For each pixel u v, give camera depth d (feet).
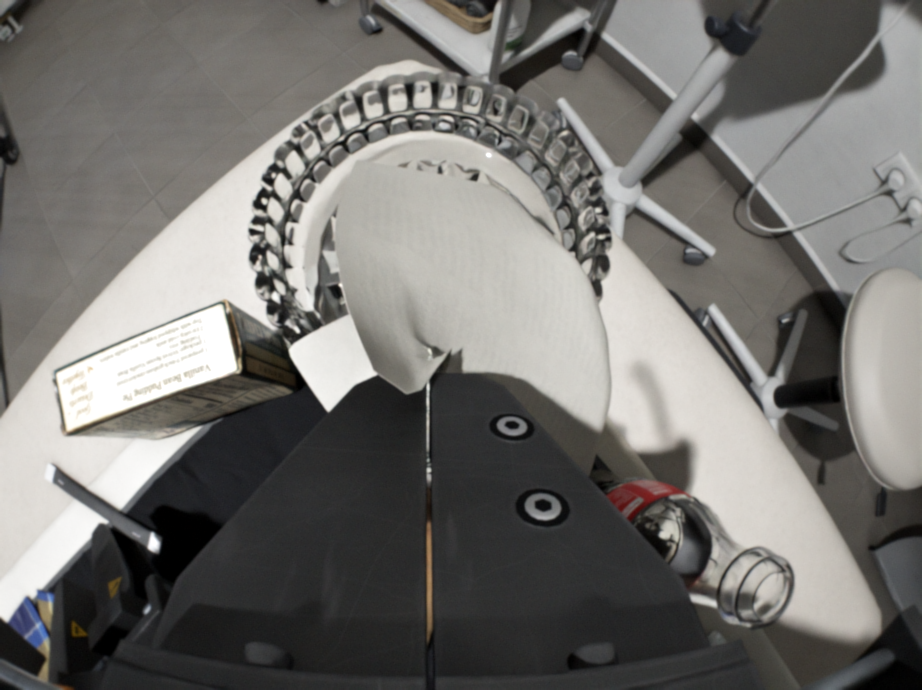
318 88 3.553
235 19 3.658
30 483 0.850
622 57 3.559
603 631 0.171
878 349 1.644
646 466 0.946
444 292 0.423
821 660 0.886
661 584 0.191
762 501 0.947
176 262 0.954
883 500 1.859
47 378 0.897
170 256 0.956
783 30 2.194
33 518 0.837
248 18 3.664
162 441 0.889
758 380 3.060
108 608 0.495
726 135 3.327
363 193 0.501
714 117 3.295
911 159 1.974
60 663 0.513
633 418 0.960
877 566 3.172
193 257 0.958
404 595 0.187
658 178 3.596
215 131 3.450
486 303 0.463
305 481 0.247
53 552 0.823
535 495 0.242
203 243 0.964
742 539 0.933
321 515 0.226
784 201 3.267
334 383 0.583
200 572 0.186
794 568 0.922
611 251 1.020
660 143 2.524
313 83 3.559
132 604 0.509
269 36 3.631
